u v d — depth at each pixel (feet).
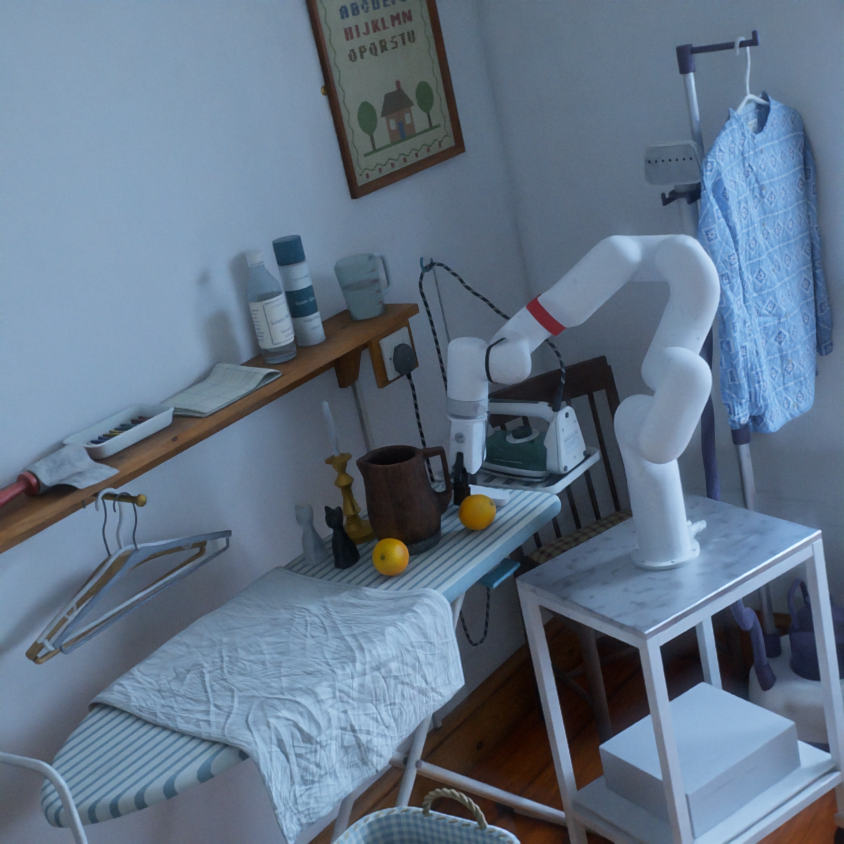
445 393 10.547
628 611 7.956
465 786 8.720
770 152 8.923
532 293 11.367
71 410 7.860
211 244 8.624
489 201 10.866
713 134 9.861
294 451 9.292
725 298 8.543
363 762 7.112
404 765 8.236
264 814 9.238
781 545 8.316
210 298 8.639
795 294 9.307
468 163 10.631
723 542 8.510
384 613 7.505
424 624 7.394
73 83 7.762
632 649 10.844
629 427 8.021
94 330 7.958
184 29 8.370
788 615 11.087
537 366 11.499
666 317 8.033
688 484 11.188
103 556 8.087
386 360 9.088
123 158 8.060
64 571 7.877
